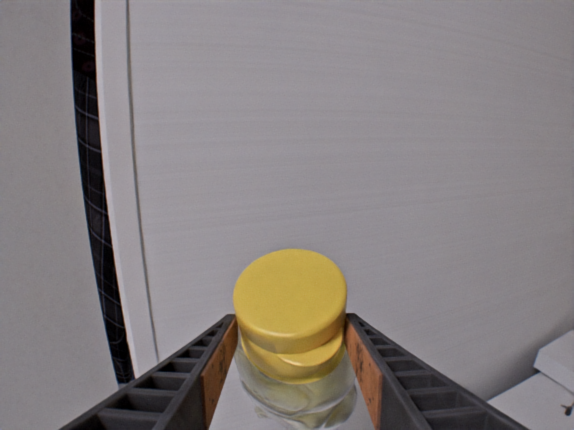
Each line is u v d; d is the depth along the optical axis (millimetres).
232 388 341
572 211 486
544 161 426
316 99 291
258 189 295
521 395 480
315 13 271
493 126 374
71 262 245
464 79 342
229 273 306
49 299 238
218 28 249
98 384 276
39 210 222
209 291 304
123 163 249
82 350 262
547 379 506
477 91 352
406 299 394
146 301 283
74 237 243
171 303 294
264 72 270
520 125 391
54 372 248
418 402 83
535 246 468
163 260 282
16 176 208
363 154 322
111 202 254
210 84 258
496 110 370
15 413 230
